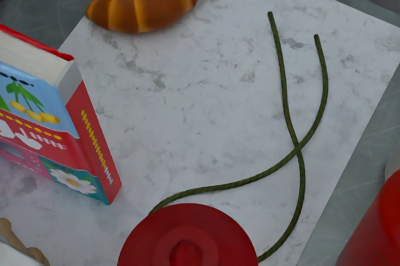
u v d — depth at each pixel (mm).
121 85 633
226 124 615
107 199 568
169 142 607
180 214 375
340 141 607
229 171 595
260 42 653
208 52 648
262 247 565
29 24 666
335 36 655
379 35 655
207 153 602
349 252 495
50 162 534
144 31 646
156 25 636
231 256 361
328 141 607
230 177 592
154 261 346
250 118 617
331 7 670
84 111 447
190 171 595
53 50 407
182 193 581
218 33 658
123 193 587
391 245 404
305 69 639
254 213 578
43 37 659
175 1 630
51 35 660
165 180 592
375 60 643
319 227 575
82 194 586
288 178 592
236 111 621
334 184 589
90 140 477
